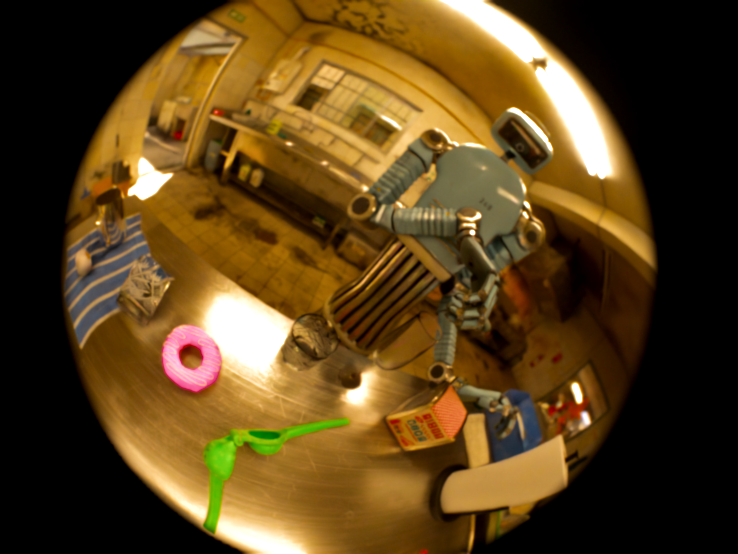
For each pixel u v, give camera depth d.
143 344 0.127
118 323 0.099
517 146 0.280
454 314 0.282
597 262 1.102
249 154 1.601
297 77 1.455
